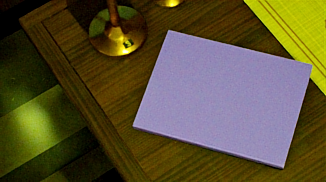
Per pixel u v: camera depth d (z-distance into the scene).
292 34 1.268
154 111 1.212
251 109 1.197
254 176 1.167
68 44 1.289
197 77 1.229
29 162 2.019
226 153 1.179
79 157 2.016
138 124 1.205
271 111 1.193
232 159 1.181
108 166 2.000
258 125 1.185
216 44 1.251
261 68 1.225
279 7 1.292
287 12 1.287
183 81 1.229
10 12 2.119
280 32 1.271
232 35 1.276
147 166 1.185
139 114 1.212
